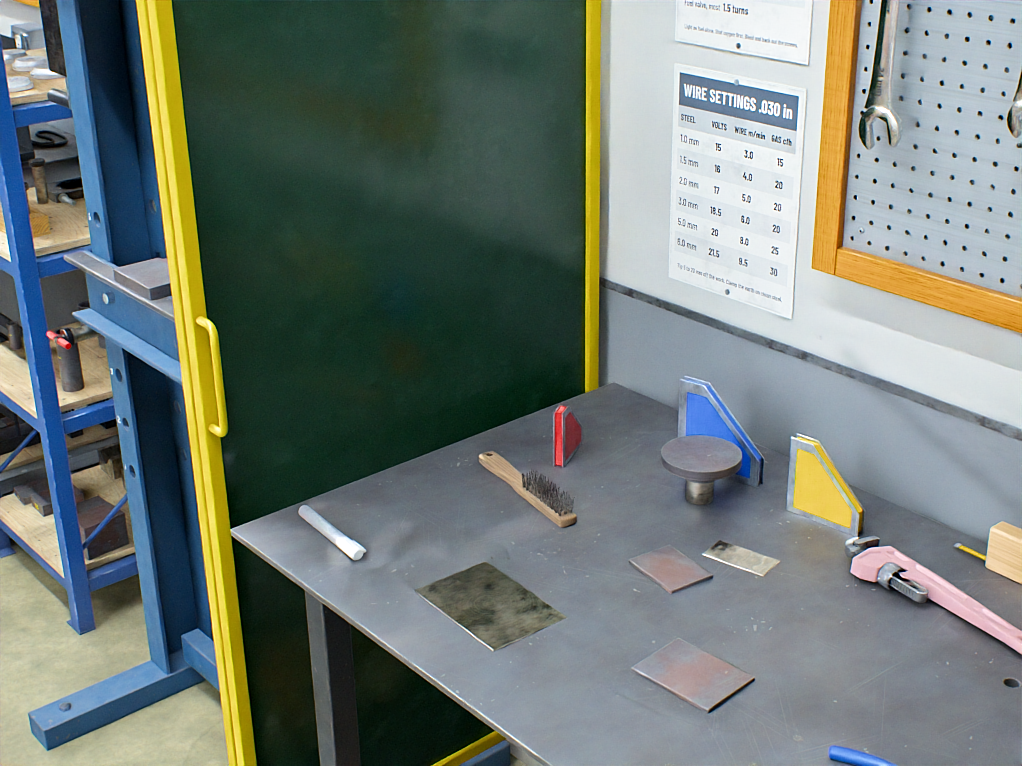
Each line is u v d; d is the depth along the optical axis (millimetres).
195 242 1641
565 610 1569
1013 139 1519
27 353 2856
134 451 2679
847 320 1790
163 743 2758
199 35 1577
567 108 1967
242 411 1766
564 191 2011
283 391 1797
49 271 2806
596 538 1709
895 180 1649
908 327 1721
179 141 1590
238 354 1737
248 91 1638
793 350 1872
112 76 2488
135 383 2700
